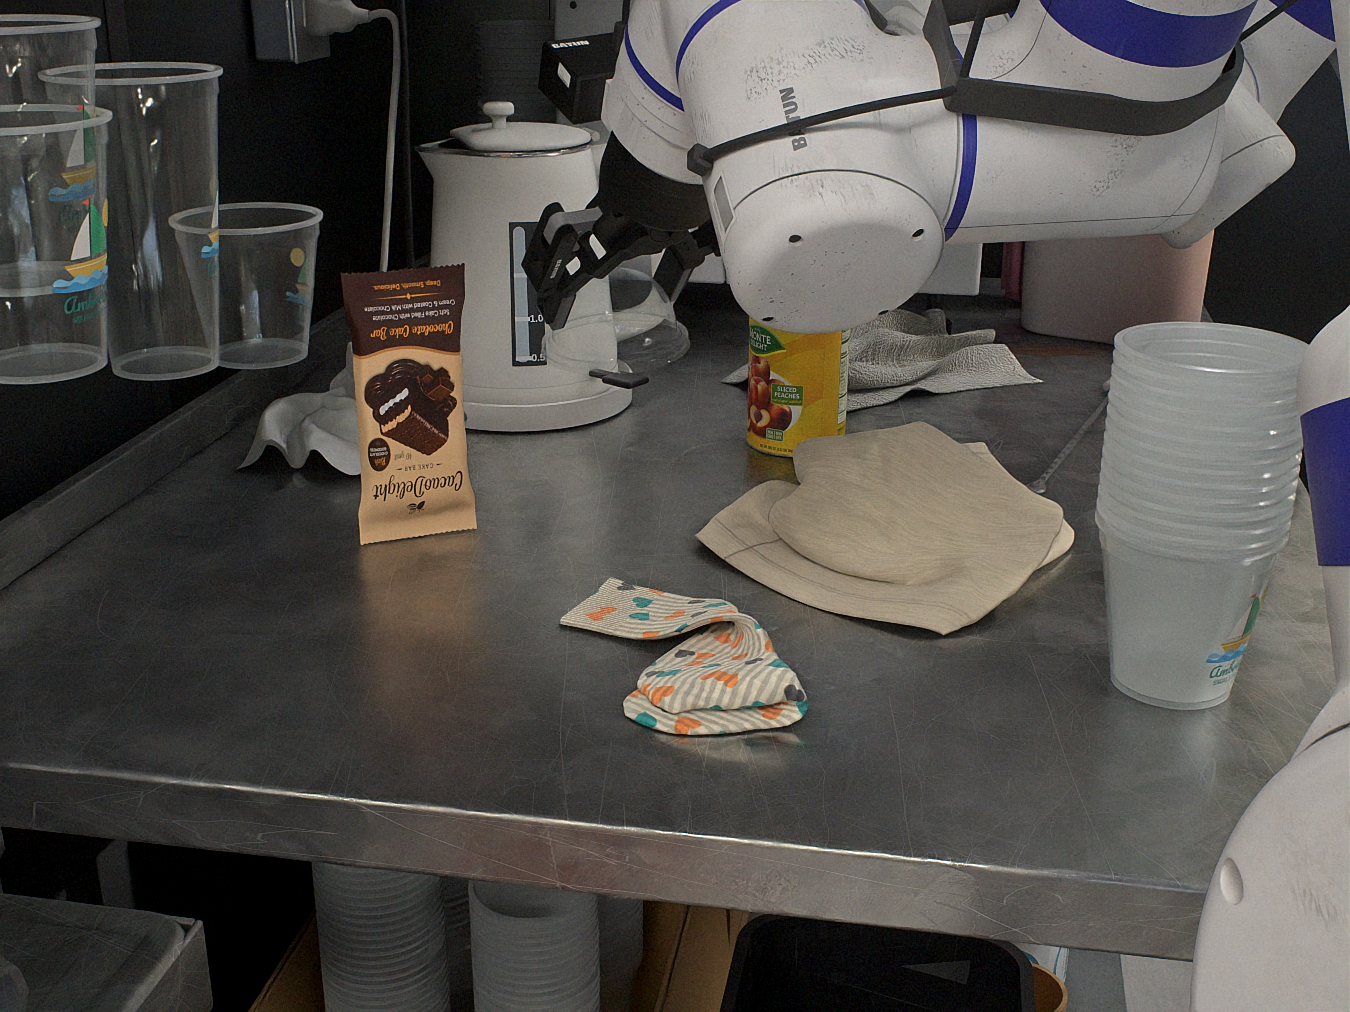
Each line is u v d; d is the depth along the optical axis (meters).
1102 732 0.779
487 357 1.209
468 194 1.183
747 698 0.778
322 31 1.298
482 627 0.890
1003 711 0.799
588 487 1.104
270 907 1.455
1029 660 0.853
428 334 0.963
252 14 1.282
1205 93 0.704
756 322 1.148
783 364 1.141
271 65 1.334
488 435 1.211
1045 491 1.099
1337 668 0.271
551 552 0.993
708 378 1.359
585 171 1.206
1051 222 0.748
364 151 1.554
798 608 0.915
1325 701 0.810
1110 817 0.706
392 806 0.718
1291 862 0.257
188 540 1.010
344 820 0.726
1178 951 0.669
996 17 0.995
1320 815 0.248
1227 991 0.279
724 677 0.784
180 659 0.851
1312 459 0.271
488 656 0.855
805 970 1.172
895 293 0.720
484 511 1.059
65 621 0.895
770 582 0.943
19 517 0.951
